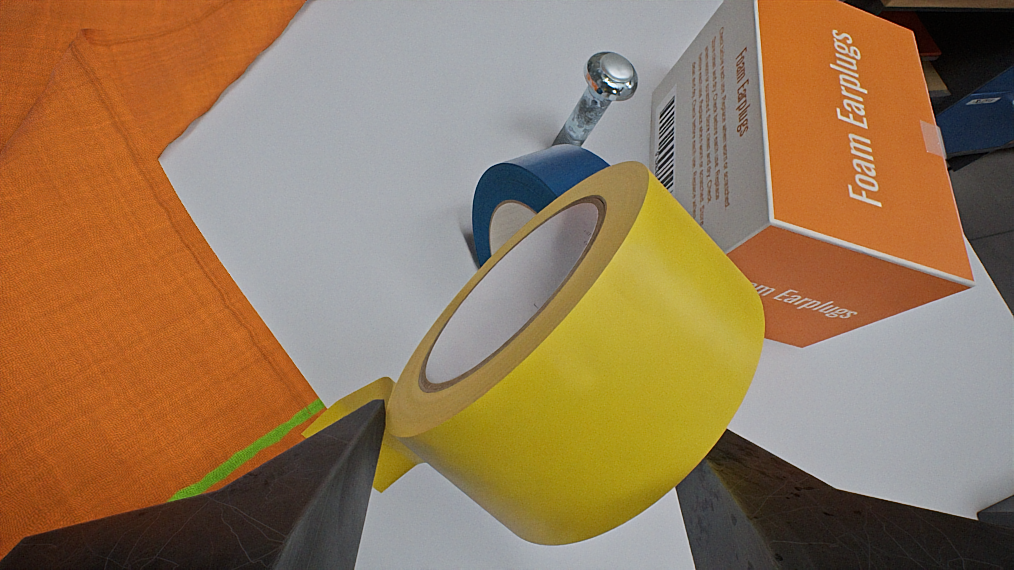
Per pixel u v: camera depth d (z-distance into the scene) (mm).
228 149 332
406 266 335
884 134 319
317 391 293
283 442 278
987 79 1340
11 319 260
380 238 337
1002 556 72
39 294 268
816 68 326
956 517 79
